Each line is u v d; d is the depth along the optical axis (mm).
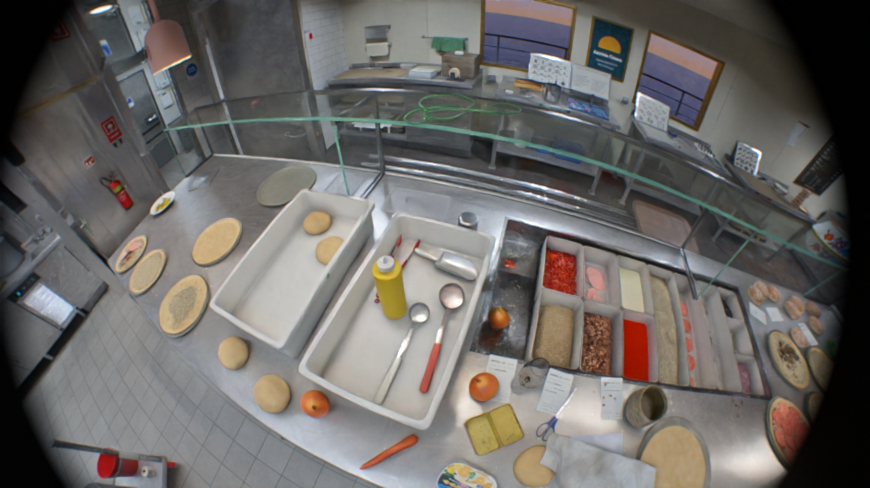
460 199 1197
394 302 757
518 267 1101
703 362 669
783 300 681
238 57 1309
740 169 1822
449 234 940
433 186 1262
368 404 560
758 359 551
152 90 3086
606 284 1010
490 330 925
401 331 800
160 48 416
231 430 1267
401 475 536
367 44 2858
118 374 1343
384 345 771
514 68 2610
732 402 482
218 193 1346
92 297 1753
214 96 1628
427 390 672
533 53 2386
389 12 2523
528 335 893
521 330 920
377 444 592
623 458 477
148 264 978
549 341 839
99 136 1757
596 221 1085
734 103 1554
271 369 719
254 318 822
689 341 770
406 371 719
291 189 1289
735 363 585
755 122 1511
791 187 1589
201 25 1234
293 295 885
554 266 1037
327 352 716
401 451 580
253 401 645
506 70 2672
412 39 2731
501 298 1011
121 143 2072
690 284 829
